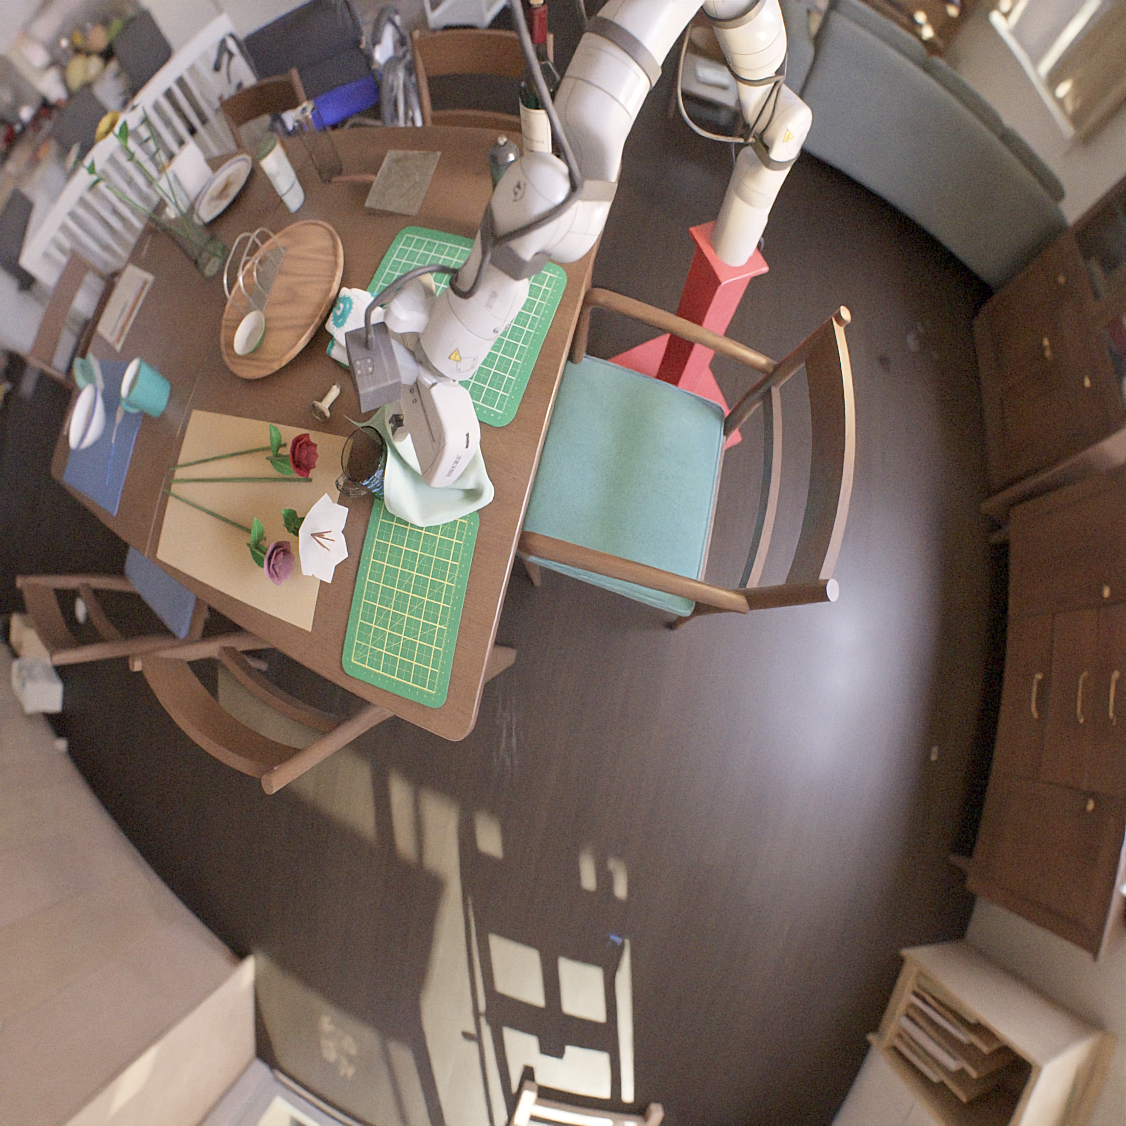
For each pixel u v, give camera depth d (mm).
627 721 1262
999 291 1266
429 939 1150
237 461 588
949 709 1255
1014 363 1198
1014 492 1162
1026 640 1013
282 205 674
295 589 559
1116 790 476
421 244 641
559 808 1223
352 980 1111
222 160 722
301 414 599
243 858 1160
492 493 575
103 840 950
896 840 1188
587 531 868
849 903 1159
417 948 1143
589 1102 1050
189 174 645
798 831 1206
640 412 900
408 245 641
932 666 1280
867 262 1537
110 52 835
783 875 1185
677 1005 1118
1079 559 793
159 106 1441
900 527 1355
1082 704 687
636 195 1545
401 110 1071
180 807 1172
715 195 1557
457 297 351
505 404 596
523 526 875
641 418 898
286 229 620
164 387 593
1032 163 817
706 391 1400
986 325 1388
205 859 1147
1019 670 1023
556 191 272
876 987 1092
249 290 606
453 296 353
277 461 551
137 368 540
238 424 597
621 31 213
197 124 990
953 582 1327
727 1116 1022
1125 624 557
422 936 1151
